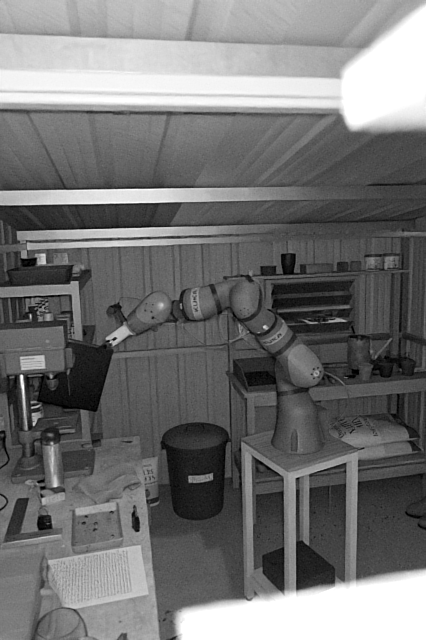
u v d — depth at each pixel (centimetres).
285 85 93.8
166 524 318.0
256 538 300.6
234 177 201.9
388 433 335.2
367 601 16.8
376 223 349.9
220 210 285.8
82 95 88.2
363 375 319.2
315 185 225.3
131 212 269.1
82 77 87.1
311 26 90.0
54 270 224.7
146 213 282.8
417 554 281.4
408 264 366.5
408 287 368.6
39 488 168.4
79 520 162.6
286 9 84.2
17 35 85.5
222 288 207.2
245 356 351.4
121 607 124.3
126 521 161.8
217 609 244.7
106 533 155.0
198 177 198.7
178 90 90.4
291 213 301.3
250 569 246.2
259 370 343.8
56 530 154.7
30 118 128.5
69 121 130.8
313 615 16.3
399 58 15.9
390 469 327.9
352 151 173.0
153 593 128.8
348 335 335.5
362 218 338.7
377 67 17.2
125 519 162.9
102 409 344.9
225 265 345.2
